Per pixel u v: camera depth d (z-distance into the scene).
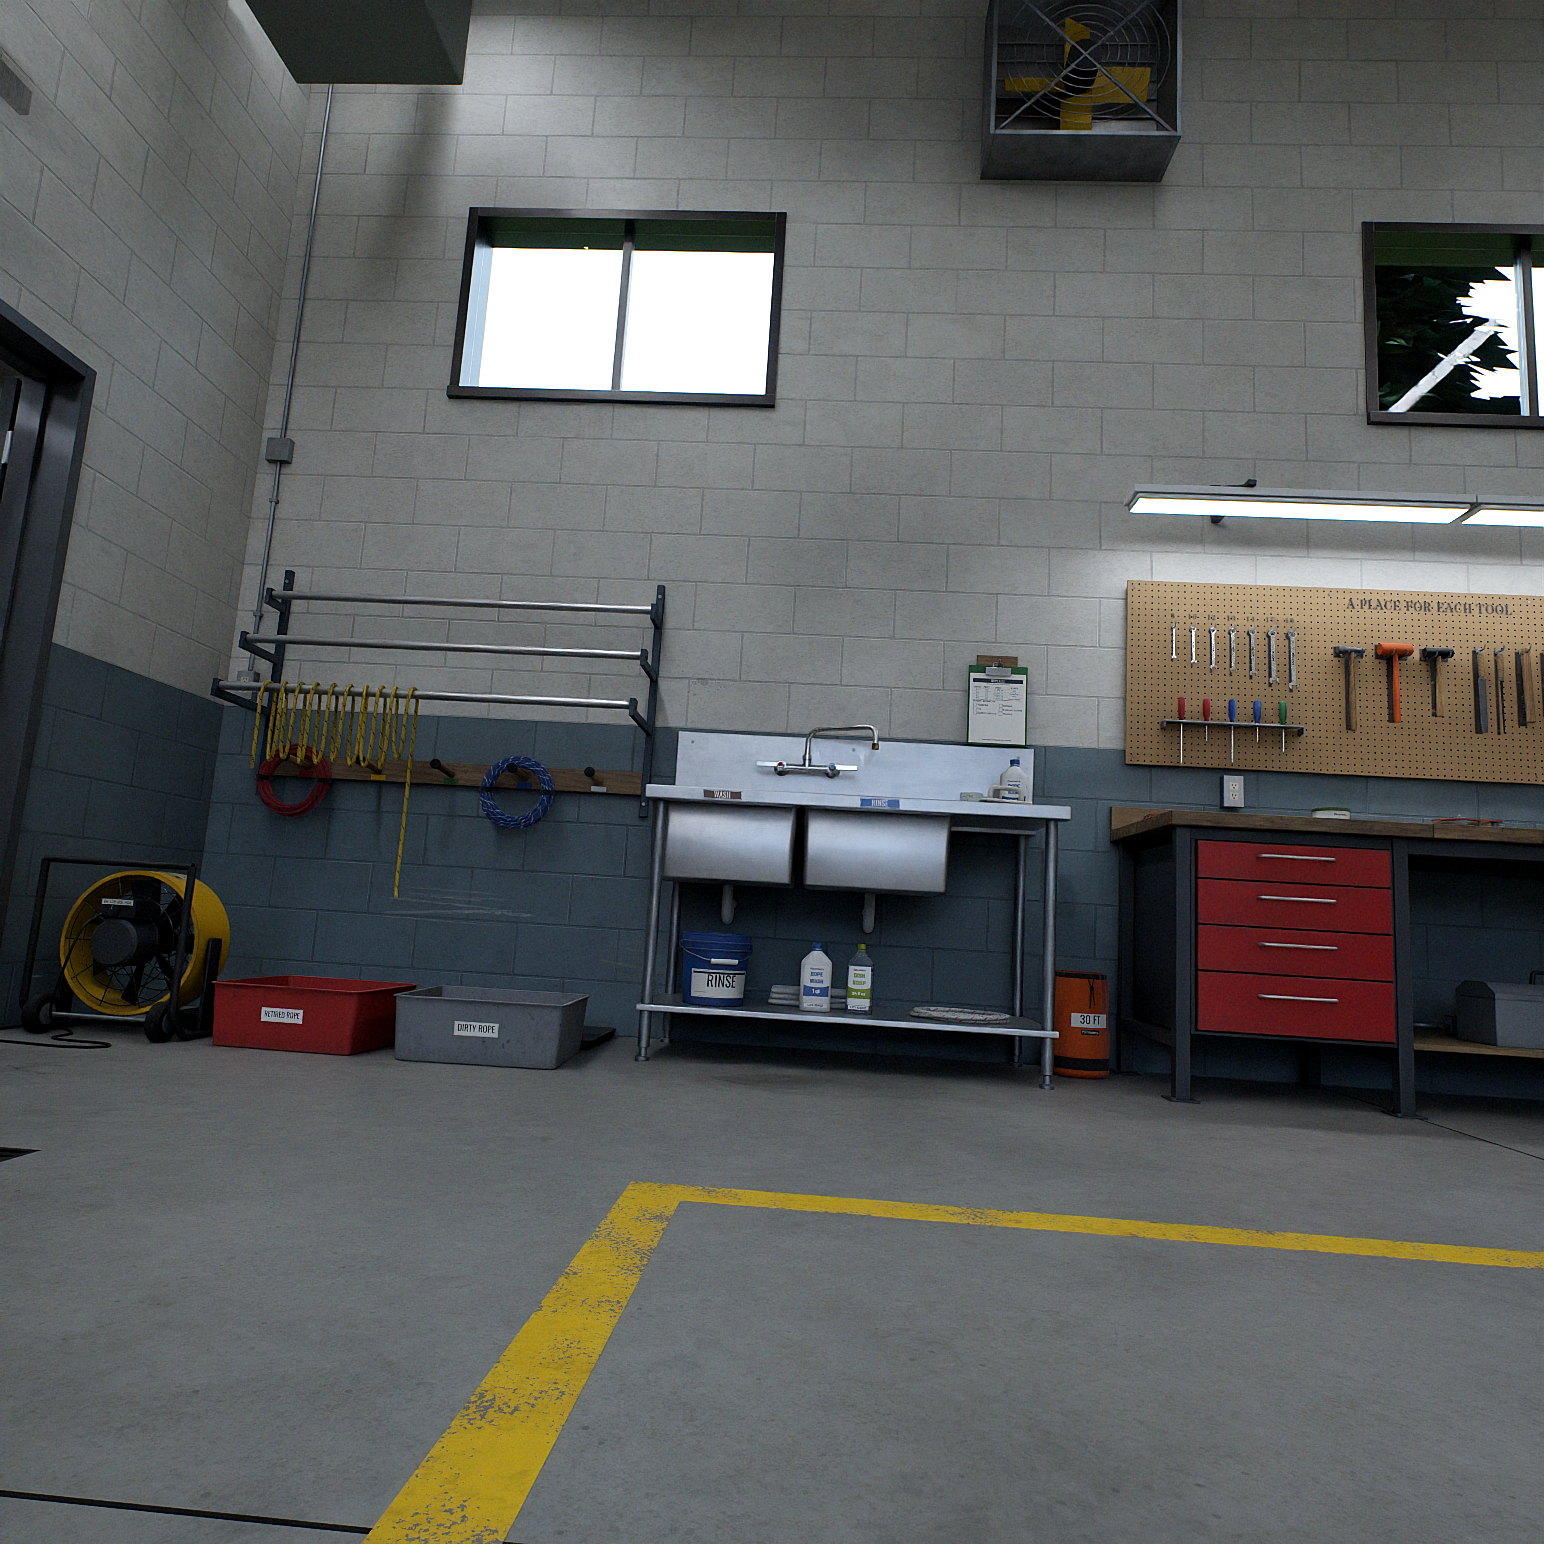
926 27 4.467
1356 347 4.139
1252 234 4.238
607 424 4.273
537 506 4.236
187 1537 0.737
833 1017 3.259
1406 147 4.257
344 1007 3.016
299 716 4.159
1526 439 4.043
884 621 4.080
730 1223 1.580
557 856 4.013
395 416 4.333
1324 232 4.221
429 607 4.197
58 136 3.170
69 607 3.316
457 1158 1.879
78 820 3.405
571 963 3.947
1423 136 4.260
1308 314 4.172
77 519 3.331
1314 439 4.092
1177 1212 1.809
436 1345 1.081
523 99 4.527
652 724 4.040
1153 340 4.193
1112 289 4.236
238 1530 0.748
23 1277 1.196
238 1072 2.626
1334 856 3.188
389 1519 0.772
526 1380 1.013
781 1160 2.021
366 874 4.045
